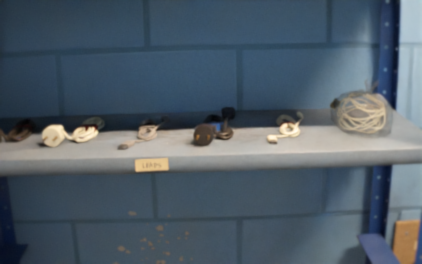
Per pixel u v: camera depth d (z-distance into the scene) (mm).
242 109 1273
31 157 969
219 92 1260
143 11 1209
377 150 968
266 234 1357
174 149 996
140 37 1223
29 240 1352
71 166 964
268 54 1239
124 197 1323
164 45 1228
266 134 1069
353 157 970
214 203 1331
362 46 1238
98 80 1247
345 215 1350
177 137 1064
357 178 1322
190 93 1259
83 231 1347
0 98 1253
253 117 1188
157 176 1310
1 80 1241
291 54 1240
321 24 1222
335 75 1255
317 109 1242
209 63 1242
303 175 1317
